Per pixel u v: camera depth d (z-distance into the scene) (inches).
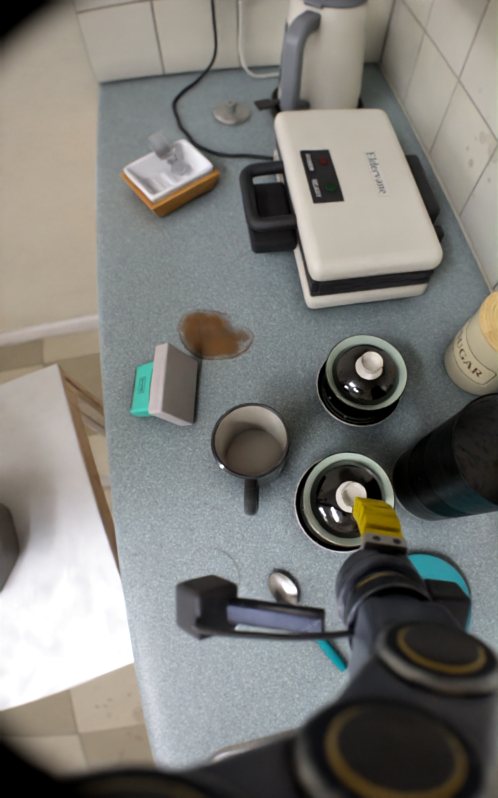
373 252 20.27
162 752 15.55
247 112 28.84
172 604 17.78
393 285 22.66
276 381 22.04
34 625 19.76
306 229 20.49
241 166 27.15
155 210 23.73
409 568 8.70
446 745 3.23
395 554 9.25
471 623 18.86
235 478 17.38
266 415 18.36
